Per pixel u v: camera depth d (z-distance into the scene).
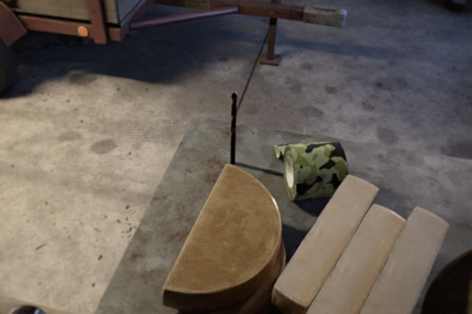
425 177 0.517
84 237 1.586
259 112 2.125
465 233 0.459
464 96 2.242
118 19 1.913
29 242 1.567
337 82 2.318
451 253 0.441
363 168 0.526
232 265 0.363
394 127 2.056
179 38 2.631
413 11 2.932
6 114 2.088
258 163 0.530
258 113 2.119
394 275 0.340
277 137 0.565
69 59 2.446
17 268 1.491
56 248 1.550
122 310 0.393
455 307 0.360
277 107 2.155
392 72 2.394
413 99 2.218
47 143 1.945
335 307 0.319
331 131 2.029
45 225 1.622
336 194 0.399
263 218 0.397
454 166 0.531
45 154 1.894
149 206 0.480
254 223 0.392
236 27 2.739
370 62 2.465
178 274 0.354
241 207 0.404
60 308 1.389
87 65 2.405
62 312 0.918
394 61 2.476
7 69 2.037
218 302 0.353
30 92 2.218
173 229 0.458
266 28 2.735
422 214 0.386
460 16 2.888
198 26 2.742
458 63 2.469
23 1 1.944
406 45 2.606
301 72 2.382
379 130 2.039
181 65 2.417
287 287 0.329
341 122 2.078
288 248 0.443
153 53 2.504
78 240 1.576
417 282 0.338
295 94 2.235
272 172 0.519
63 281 1.458
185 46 2.564
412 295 0.330
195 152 0.543
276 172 0.520
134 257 0.433
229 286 0.350
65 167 1.839
